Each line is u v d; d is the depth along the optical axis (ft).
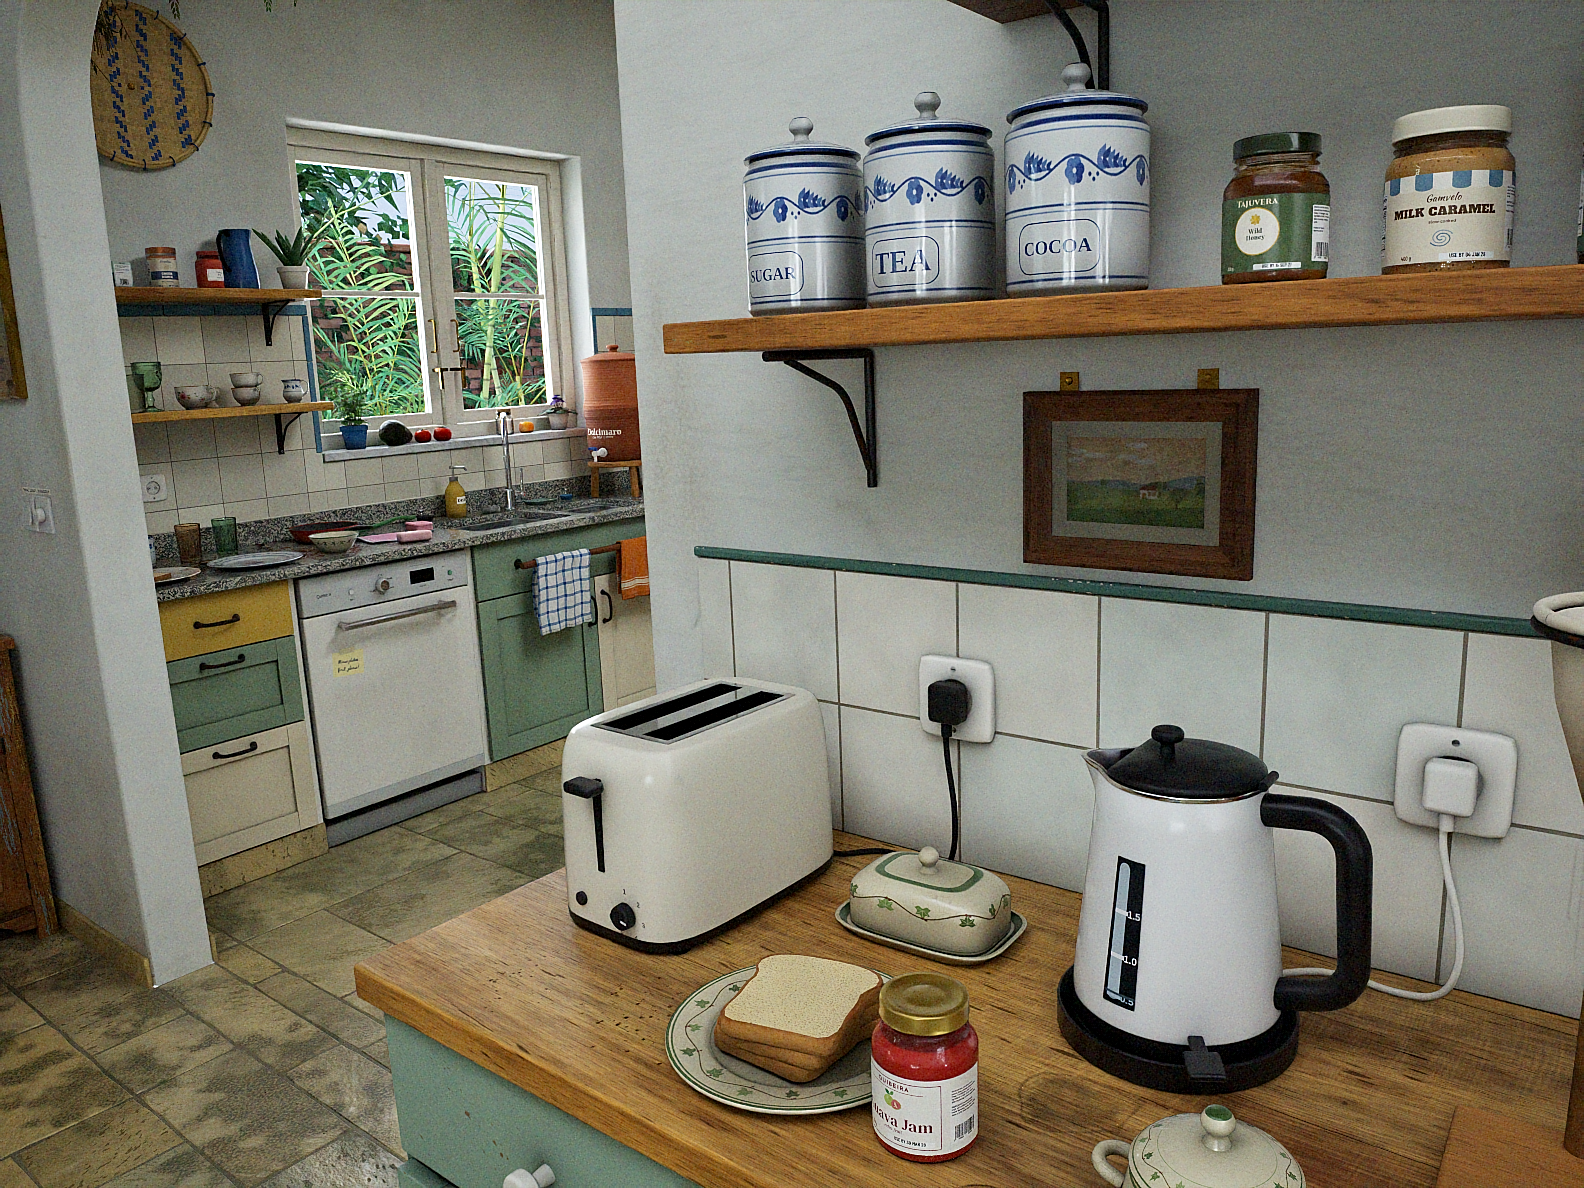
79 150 8.116
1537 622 1.926
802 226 3.335
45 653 9.268
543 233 15.953
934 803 3.982
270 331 12.412
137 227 11.335
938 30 3.501
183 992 8.971
